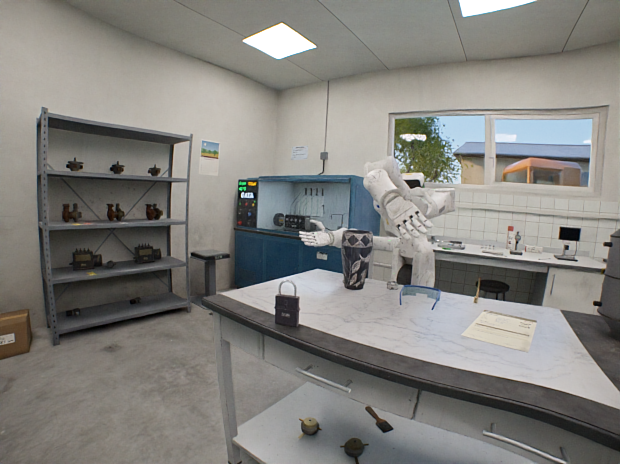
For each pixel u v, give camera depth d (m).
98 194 2.412
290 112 4.285
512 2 1.765
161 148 2.952
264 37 2.697
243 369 1.989
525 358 0.612
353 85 3.668
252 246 3.619
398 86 3.323
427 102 3.140
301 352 0.794
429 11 2.062
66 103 2.050
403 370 0.611
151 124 2.800
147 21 2.234
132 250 2.780
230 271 3.986
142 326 2.419
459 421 0.544
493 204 2.805
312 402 1.399
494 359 0.626
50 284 1.769
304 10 2.228
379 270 2.810
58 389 1.377
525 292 2.622
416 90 3.201
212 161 3.562
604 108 2.144
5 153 1.774
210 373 1.871
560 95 2.310
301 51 3.027
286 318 0.839
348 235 1.221
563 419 0.408
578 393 0.460
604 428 0.382
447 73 2.968
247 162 4.058
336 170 3.882
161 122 2.898
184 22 2.316
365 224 3.128
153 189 2.935
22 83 1.809
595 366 0.550
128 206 2.705
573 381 0.498
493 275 2.825
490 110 2.779
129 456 1.045
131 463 1.015
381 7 2.104
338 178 2.999
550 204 2.454
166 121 2.948
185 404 1.479
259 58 3.229
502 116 2.718
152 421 1.277
